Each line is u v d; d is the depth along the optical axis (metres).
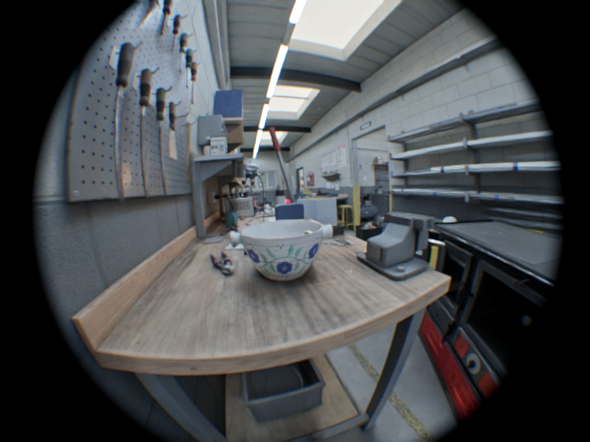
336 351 1.001
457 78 1.357
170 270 0.425
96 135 0.175
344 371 0.825
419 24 1.337
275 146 0.667
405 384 0.634
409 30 1.517
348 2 1.389
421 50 1.666
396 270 0.358
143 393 0.174
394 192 2.509
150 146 0.379
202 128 0.912
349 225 4.560
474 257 0.576
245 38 1.842
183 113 0.617
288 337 0.216
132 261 0.296
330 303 0.293
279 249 0.331
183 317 0.242
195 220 0.851
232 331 0.225
